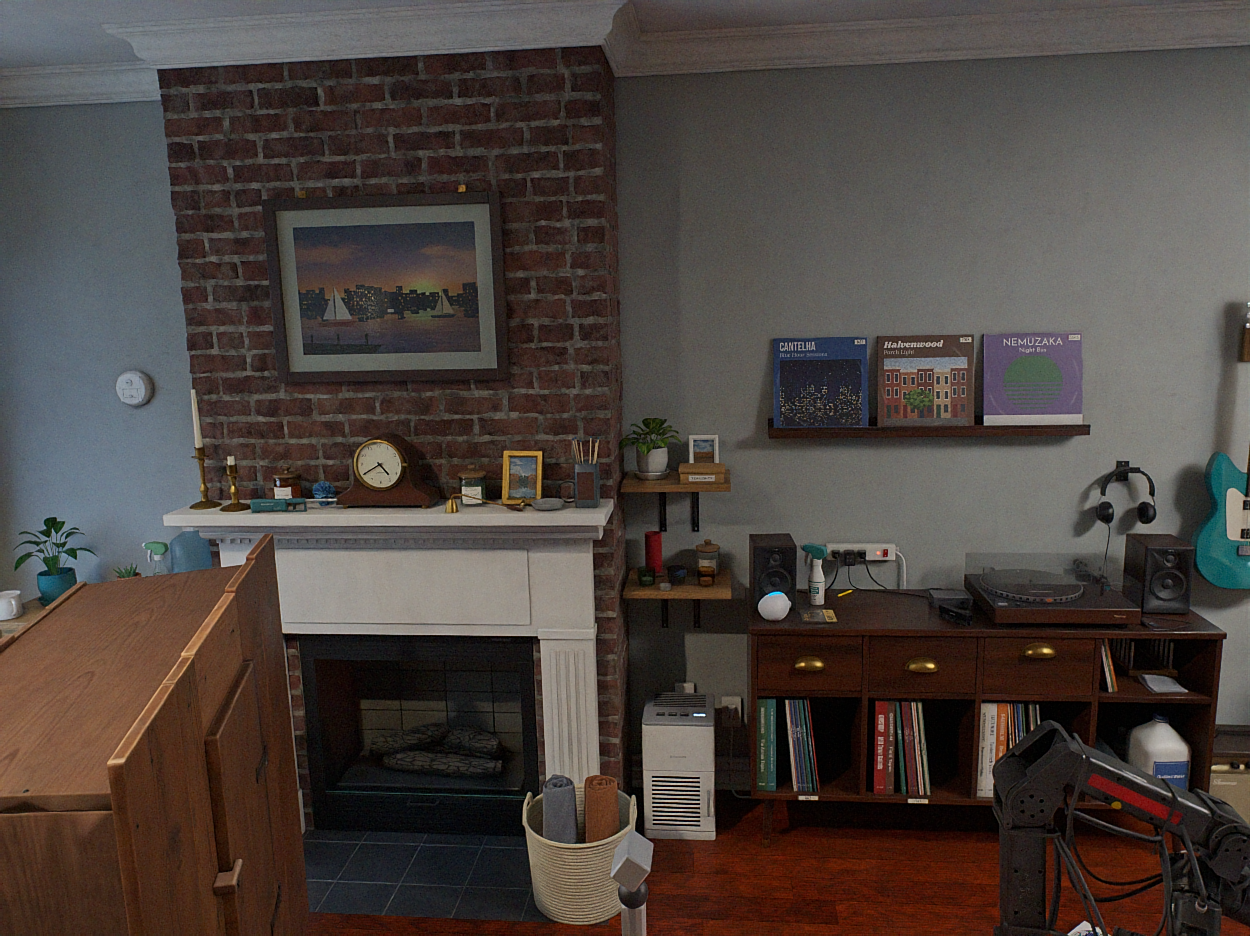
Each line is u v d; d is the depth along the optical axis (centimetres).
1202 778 277.5
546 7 253.1
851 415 305.6
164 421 335.1
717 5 261.5
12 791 124.8
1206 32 276.2
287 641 304.7
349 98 271.0
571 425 282.1
